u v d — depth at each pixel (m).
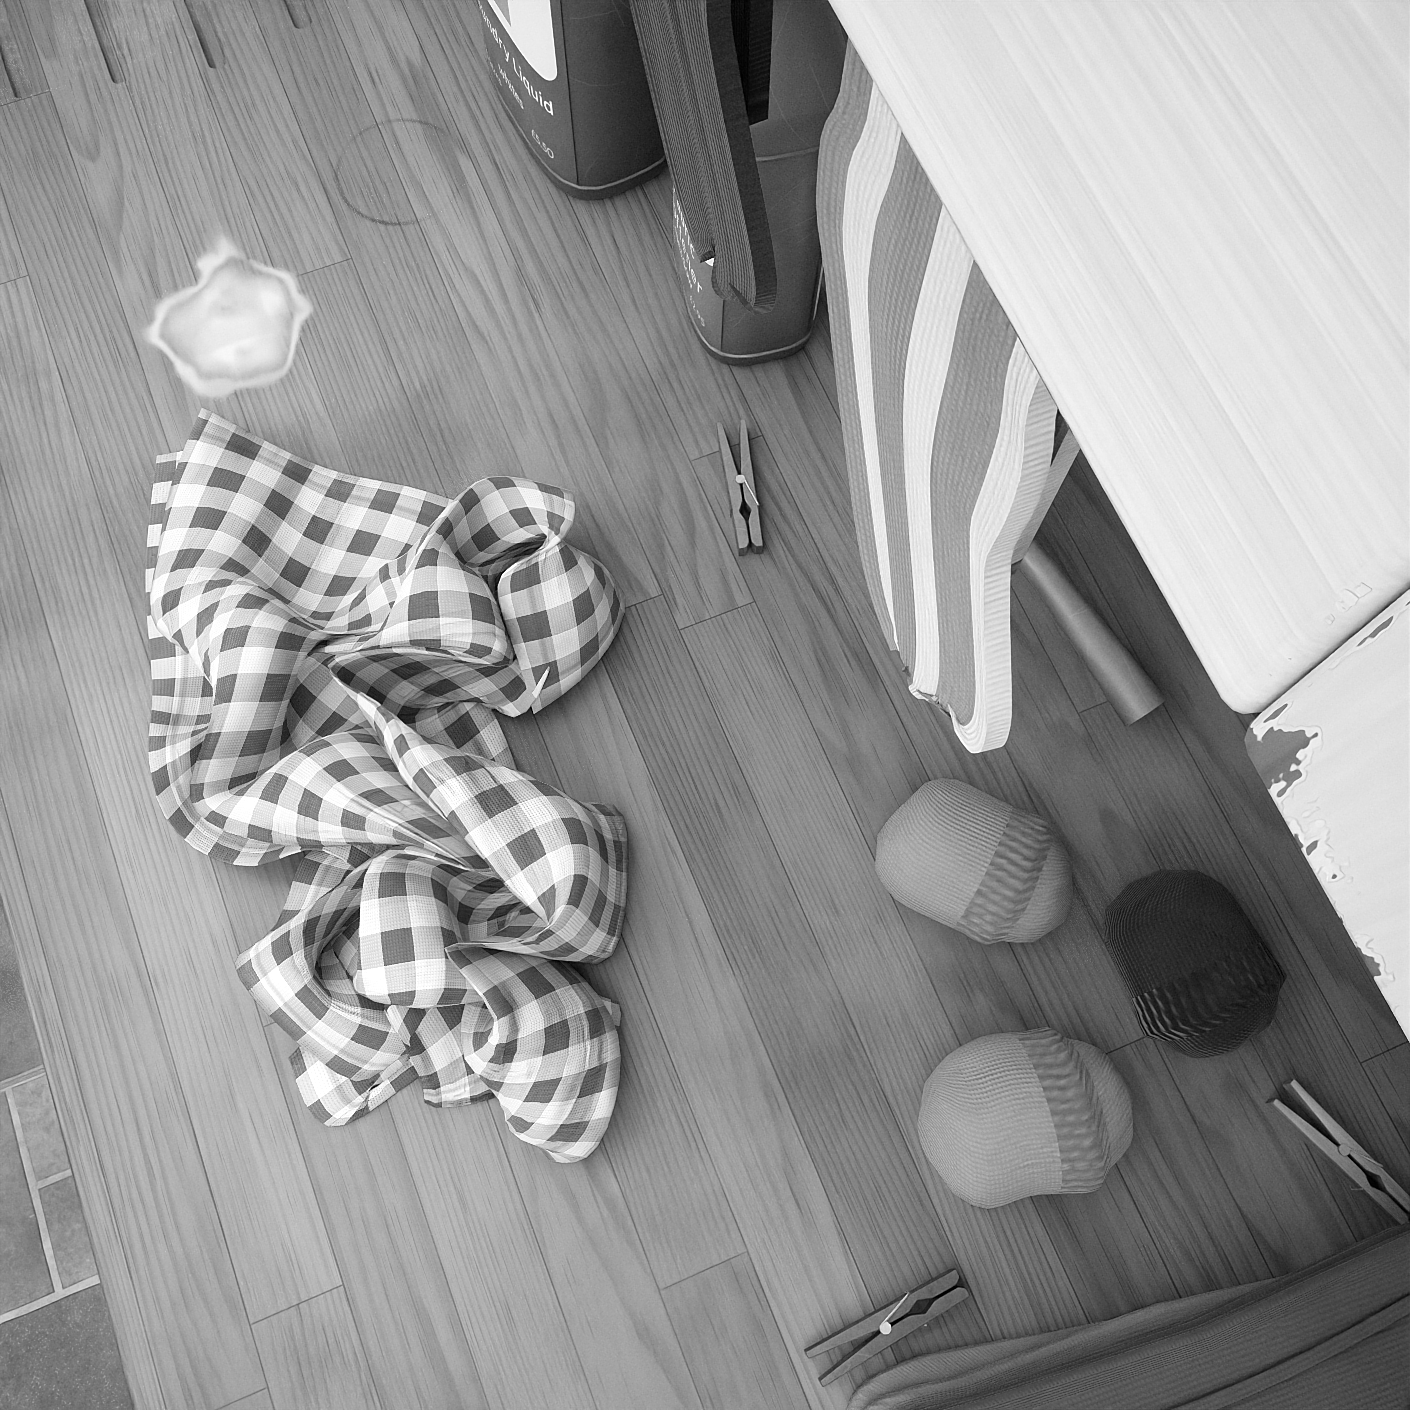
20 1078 1.526
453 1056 0.631
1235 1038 0.620
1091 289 0.112
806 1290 0.625
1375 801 0.100
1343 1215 0.639
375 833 0.615
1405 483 0.085
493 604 0.656
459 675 0.704
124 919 0.672
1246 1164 0.645
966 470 0.286
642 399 0.769
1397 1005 0.107
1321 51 0.079
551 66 0.716
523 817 0.603
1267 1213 0.639
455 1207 0.633
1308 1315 0.577
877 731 0.710
